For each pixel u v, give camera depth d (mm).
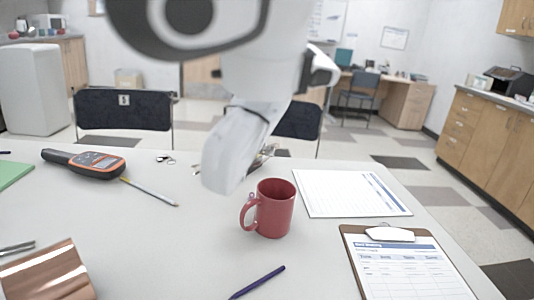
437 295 397
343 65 3641
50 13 3338
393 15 3689
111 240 443
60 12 3350
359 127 3595
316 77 266
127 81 3573
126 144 2350
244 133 255
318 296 391
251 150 293
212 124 3076
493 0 2514
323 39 3774
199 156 782
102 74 3776
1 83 2026
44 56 2087
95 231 456
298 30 212
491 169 1987
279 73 229
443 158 2577
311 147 2760
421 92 3483
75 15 3392
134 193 579
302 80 249
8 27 2639
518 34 1961
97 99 1214
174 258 429
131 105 1264
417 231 553
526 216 1620
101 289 353
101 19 3452
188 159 757
